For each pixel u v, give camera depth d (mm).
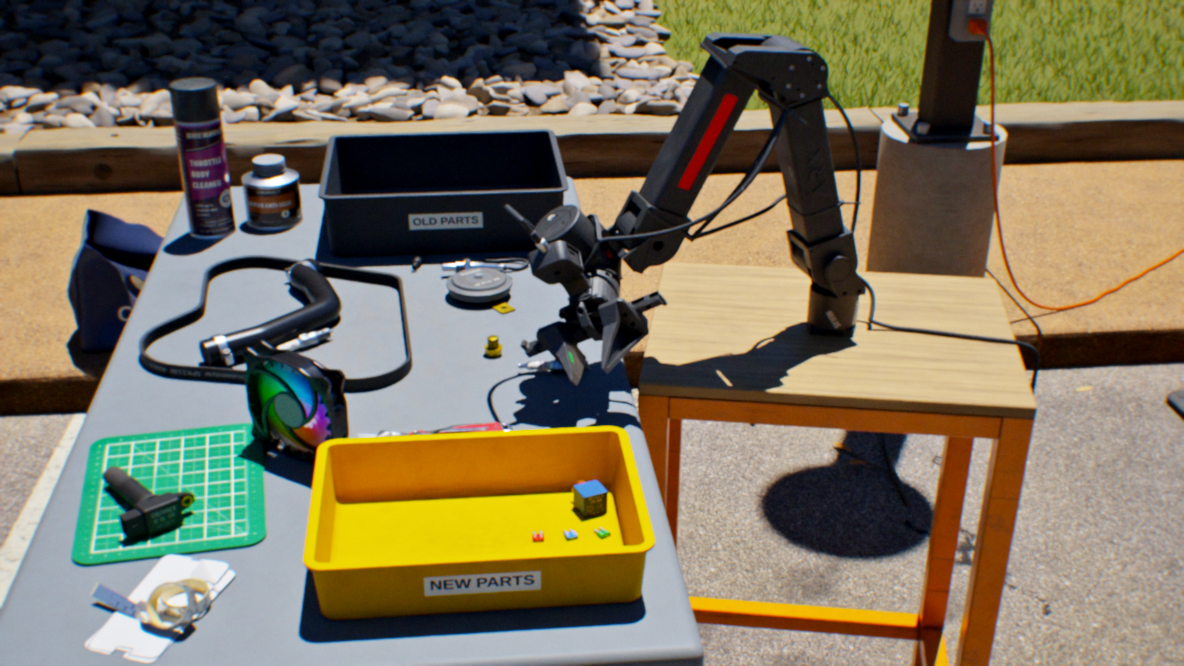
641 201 1576
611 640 1202
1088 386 3118
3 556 2520
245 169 3953
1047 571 2493
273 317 1778
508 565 1207
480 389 1607
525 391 1604
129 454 1468
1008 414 1576
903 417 1596
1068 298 3317
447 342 1716
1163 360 3225
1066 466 2814
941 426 1596
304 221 2075
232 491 1405
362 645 1194
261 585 1270
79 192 3934
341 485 1387
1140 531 2608
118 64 4602
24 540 2566
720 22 5725
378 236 1939
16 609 1237
